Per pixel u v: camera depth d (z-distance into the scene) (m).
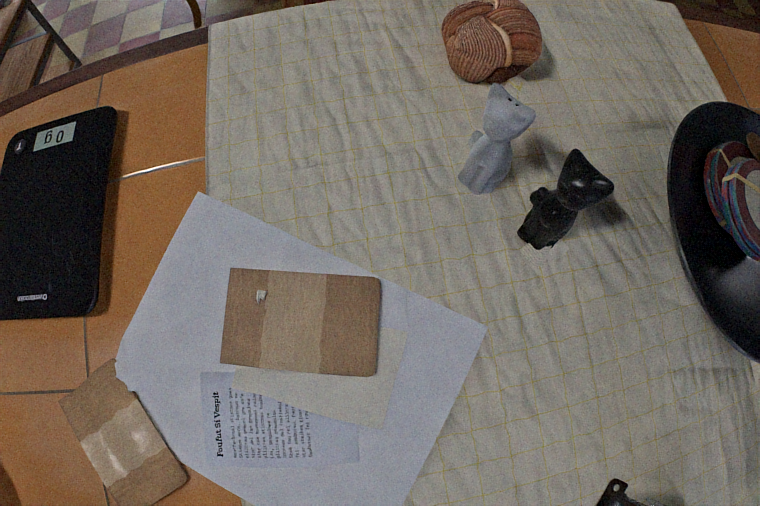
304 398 0.335
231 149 0.390
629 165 0.390
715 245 0.362
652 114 0.406
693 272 0.342
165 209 0.376
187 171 0.385
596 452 0.324
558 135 0.396
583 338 0.349
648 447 0.324
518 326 0.352
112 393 0.326
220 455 0.323
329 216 0.374
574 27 0.434
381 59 0.415
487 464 0.324
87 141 0.376
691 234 0.360
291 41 0.421
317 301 0.351
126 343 0.343
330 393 0.336
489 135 0.302
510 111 0.282
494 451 0.327
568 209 0.304
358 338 0.344
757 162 0.329
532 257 0.359
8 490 0.302
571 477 0.320
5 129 0.404
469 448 0.327
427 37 0.423
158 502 0.312
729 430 0.324
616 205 0.379
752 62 0.442
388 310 0.354
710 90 0.421
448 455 0.326
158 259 0.364
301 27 0.426
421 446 0.327
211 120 0.398
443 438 0.330
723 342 0.346
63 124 0.382
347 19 0.428
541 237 0.343
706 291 0.341
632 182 0.385
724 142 0.377
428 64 0.414
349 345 0.343
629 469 0.319
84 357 0.341
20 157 0.373
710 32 0.450
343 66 0.413
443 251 0.367
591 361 0.344
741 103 0.420
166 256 0.365
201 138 0.394
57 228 0.353
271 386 0.337
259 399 0.335
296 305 0.350
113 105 0.406
